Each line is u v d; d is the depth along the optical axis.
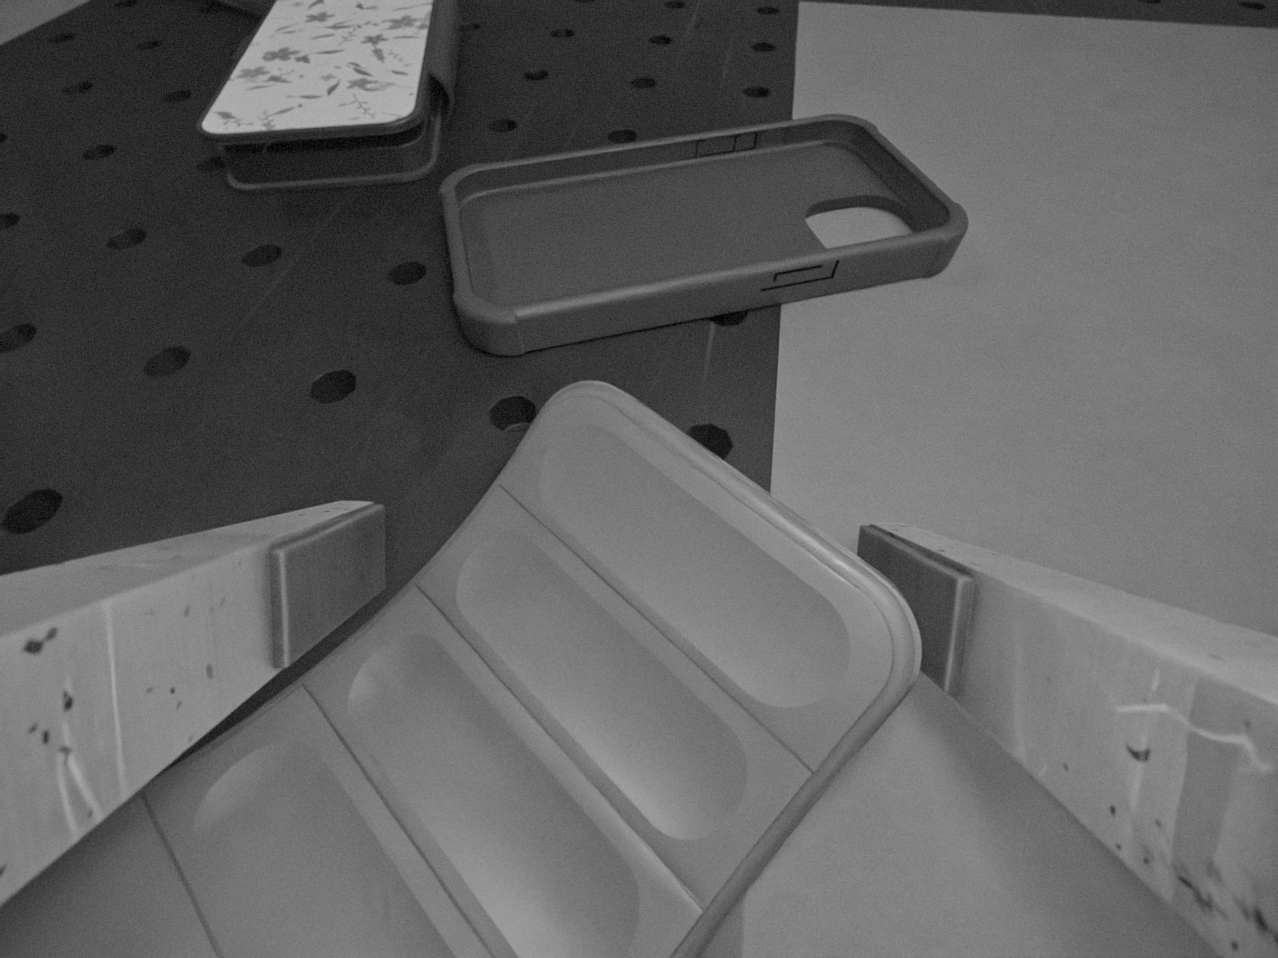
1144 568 0.121
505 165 0.189
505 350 0.155
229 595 0.067
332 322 0.167
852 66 0.263
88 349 0.162
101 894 0.075
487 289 0.168
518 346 0.154
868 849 0.093
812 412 0.146
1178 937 0.087
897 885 0.090
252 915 0.077
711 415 0.146
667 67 0.265
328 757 0.091
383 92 0.206
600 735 0.089
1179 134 0.225
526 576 0.101
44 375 0.156
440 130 0.230
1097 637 0.055
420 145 0.206
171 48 0.283
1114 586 0.119
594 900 0.081
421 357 0.159
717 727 0.085
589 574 0.096
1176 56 0.266
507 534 0.103
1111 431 0.142
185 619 0.060
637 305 0.155
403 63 0.221
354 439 0.143
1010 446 0.139
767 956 0.086
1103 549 0.123
